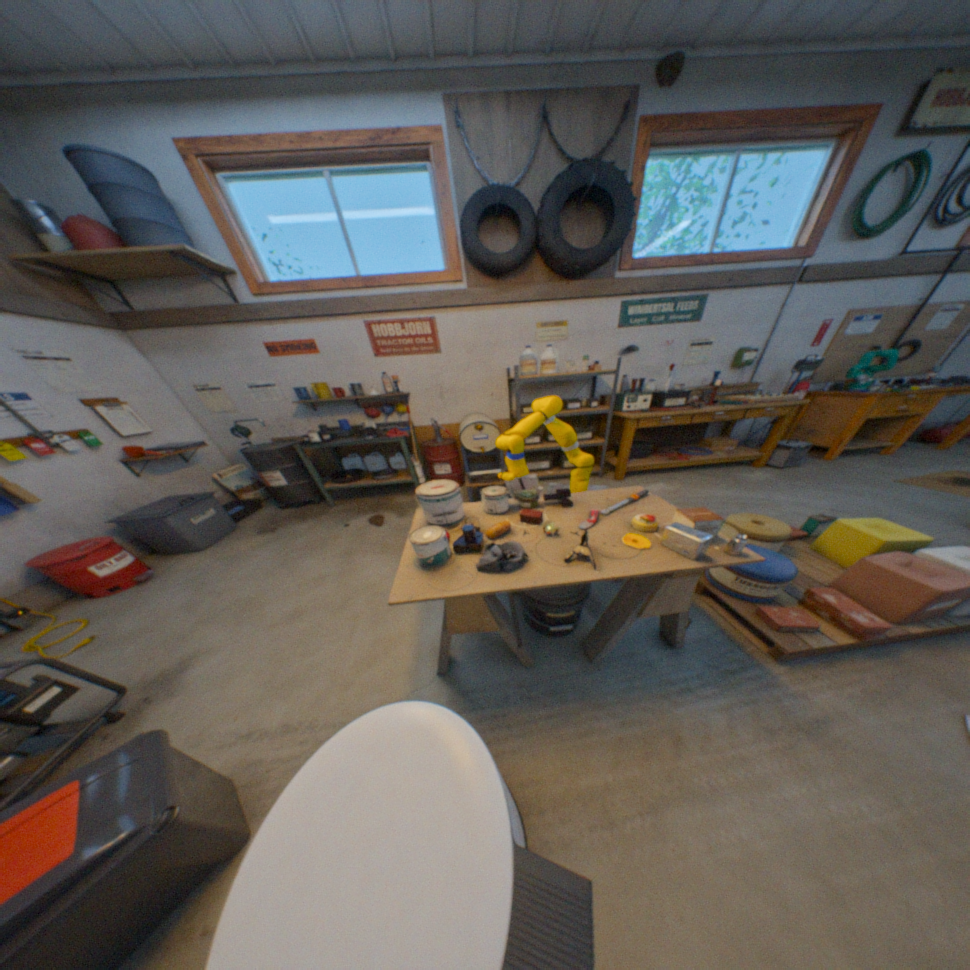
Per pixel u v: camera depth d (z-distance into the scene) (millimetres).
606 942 533
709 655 1039
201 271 1946
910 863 590
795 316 2490
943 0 1463
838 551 1303
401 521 2255
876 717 827
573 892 305
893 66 1689
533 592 1037
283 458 2388
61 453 1722
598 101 1672
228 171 1774
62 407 1759
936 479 2243
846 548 1271
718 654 1040
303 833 344
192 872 606
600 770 763
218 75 1512
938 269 2329
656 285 2235
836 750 765
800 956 507
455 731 436
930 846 608
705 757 772
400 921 282
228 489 2825
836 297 2425
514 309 2284
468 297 2181
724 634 1114
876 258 2276
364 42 1447
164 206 1644
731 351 2629
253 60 1487
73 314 1855
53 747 914
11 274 1635
